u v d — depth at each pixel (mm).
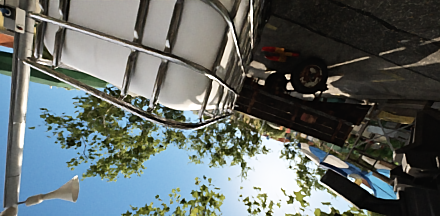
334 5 1038
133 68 485
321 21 1235
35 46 595
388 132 2628
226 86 725
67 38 569
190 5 418
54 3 573
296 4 1149
